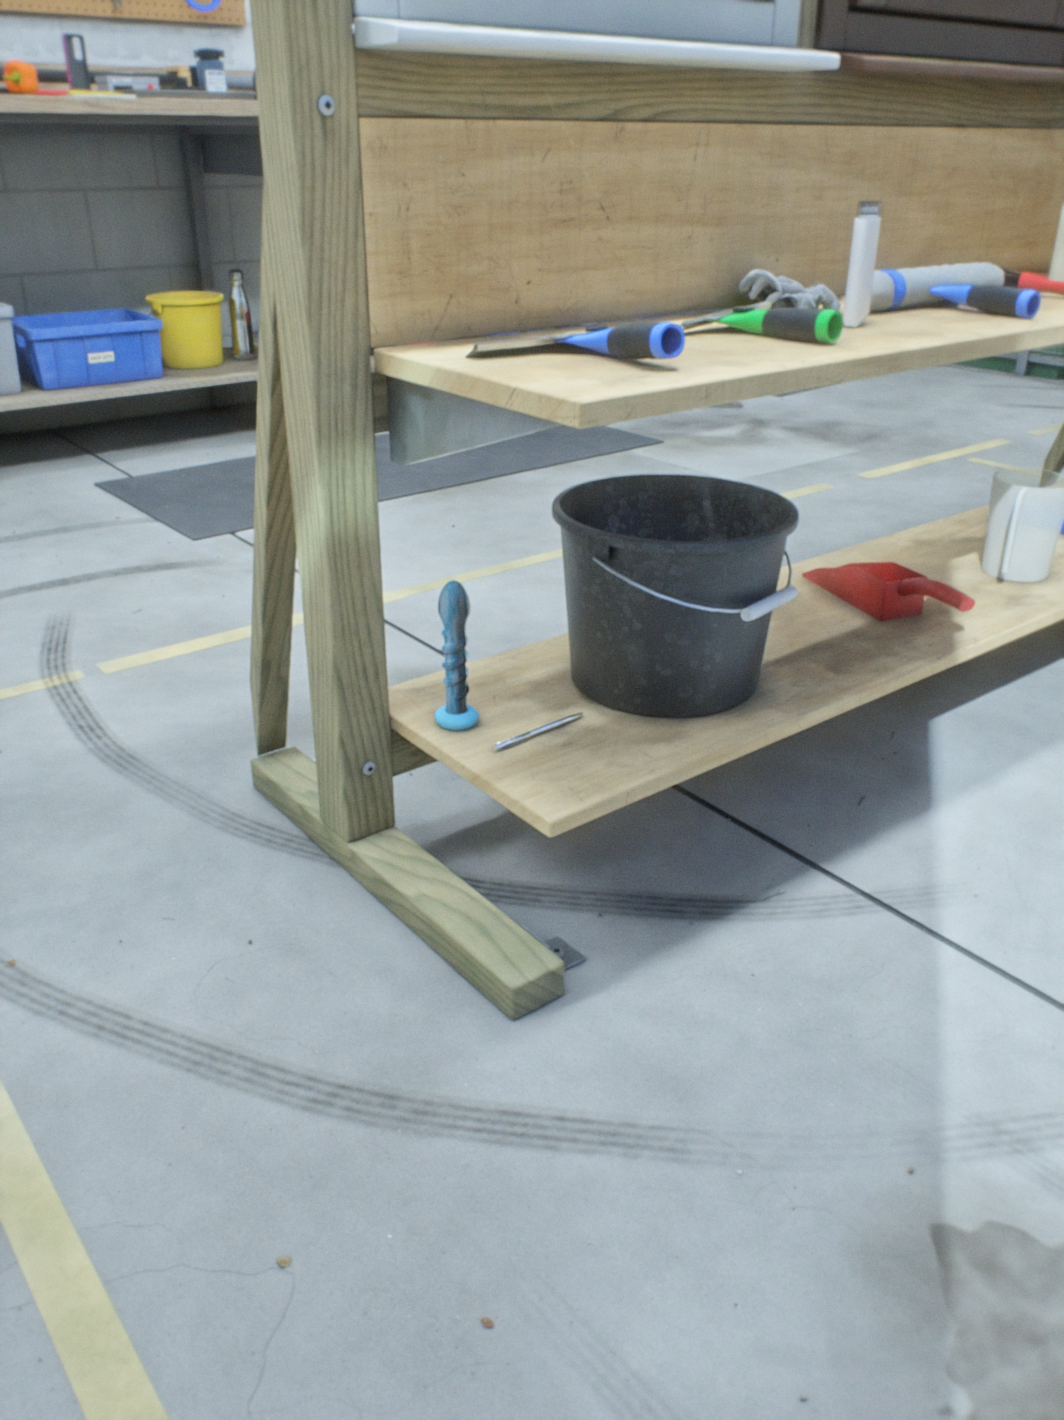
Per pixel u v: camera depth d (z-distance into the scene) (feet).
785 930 4.311
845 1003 3.948
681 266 4.568
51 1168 3.302
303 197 3.529
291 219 3.588
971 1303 2.928
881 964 4.135
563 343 3.804
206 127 10.932
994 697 6.126
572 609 4.496
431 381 3.622
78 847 4.797
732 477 10.099
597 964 4.129
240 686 6.212
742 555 4.131
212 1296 2.940
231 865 4.682
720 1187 3.250
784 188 4.765
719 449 11.012
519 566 7.971
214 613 7.165
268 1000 3.950
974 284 4.911
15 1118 3.468
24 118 8.886
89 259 11.357
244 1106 3.517
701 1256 3.049
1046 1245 3.083
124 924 4.328
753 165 4.615
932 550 6.274
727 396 3.429
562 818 3.794
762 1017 3.883
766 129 4.590
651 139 4.260
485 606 7.290
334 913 4.395
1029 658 6.590
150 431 11.602
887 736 5.720
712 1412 2.675
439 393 3.709
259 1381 2.739
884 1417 2.666
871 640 5.139
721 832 4.920
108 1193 3.225
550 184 4.059
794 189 4.802
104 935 4.268
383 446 10.992
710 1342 2.831
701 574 4.119
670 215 4.442
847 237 5.106
